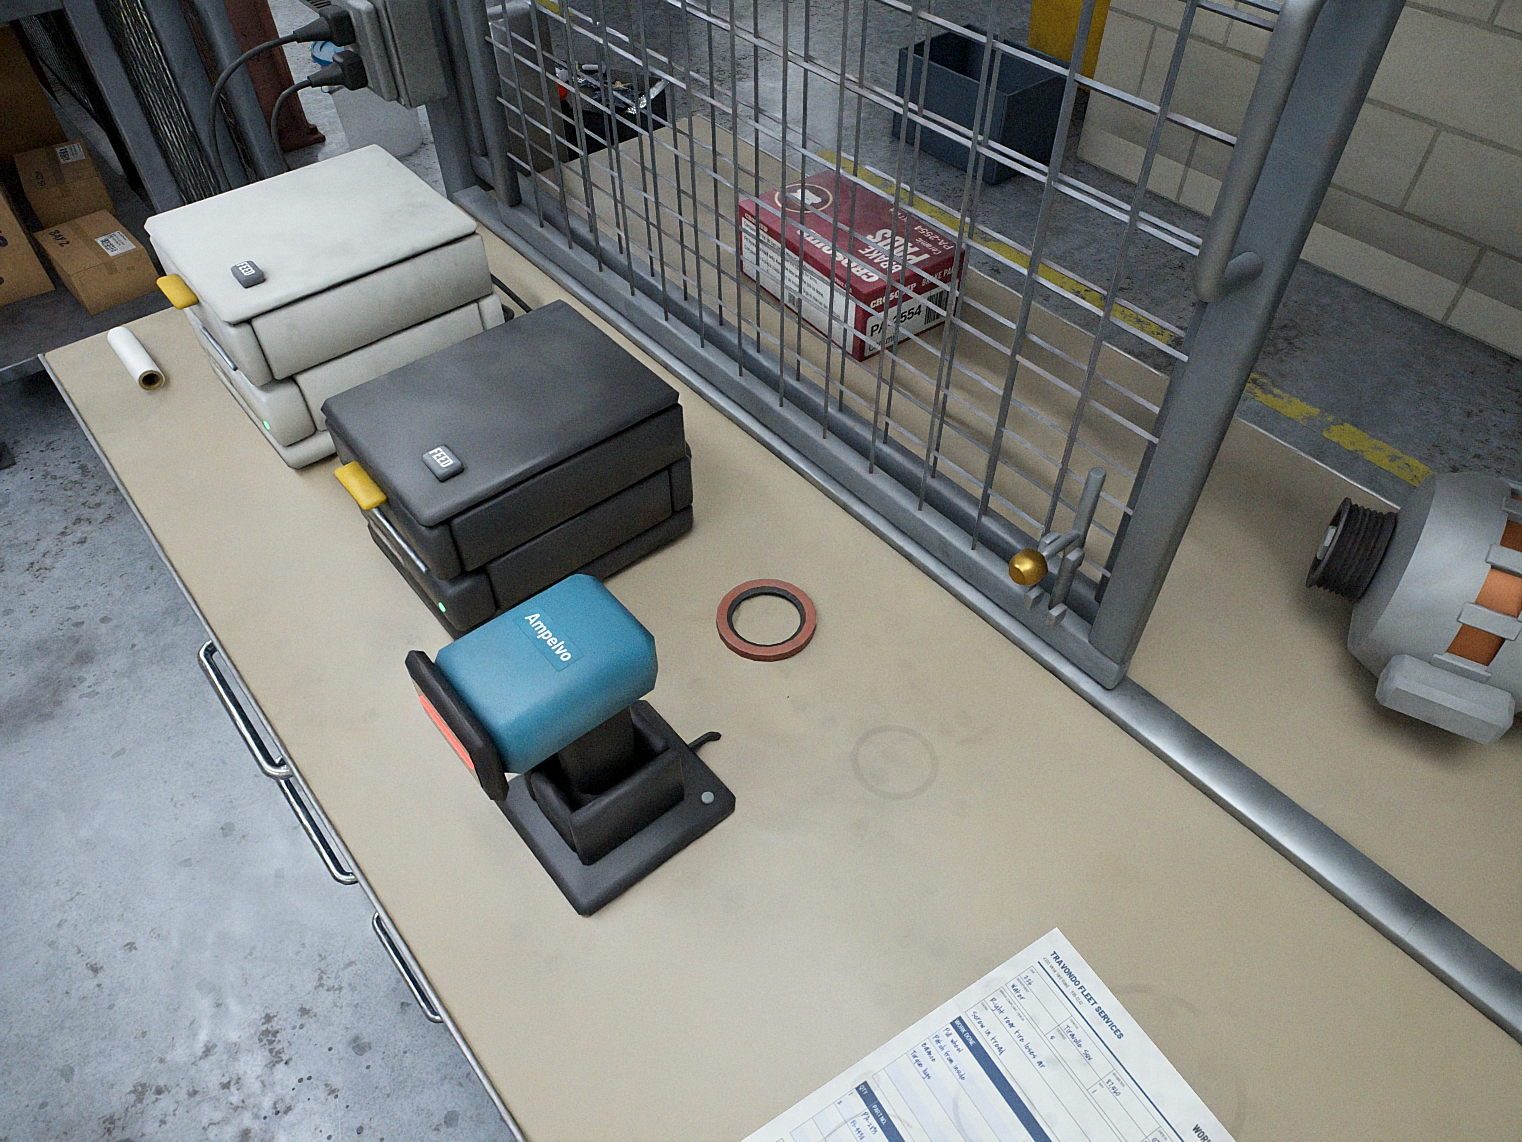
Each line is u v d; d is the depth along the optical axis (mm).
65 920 1569
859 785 634
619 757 564
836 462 782
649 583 744
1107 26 2876
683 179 1138
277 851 1643
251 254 761
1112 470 821
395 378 686
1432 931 561
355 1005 1483
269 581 748
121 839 1659
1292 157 414
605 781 569
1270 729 659
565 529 679
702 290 829
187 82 1952
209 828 1671
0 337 2228
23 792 1716
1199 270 422
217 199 814
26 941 1548
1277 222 432
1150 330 2560
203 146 2063
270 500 804
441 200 811
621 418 659
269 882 1608
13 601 1994
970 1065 525
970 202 2982
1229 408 499
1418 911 568
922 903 583
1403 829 612
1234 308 466
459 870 598
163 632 1941
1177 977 555
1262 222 437
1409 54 2348
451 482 619
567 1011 545
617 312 952
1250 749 649
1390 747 650
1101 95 2991
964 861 600
